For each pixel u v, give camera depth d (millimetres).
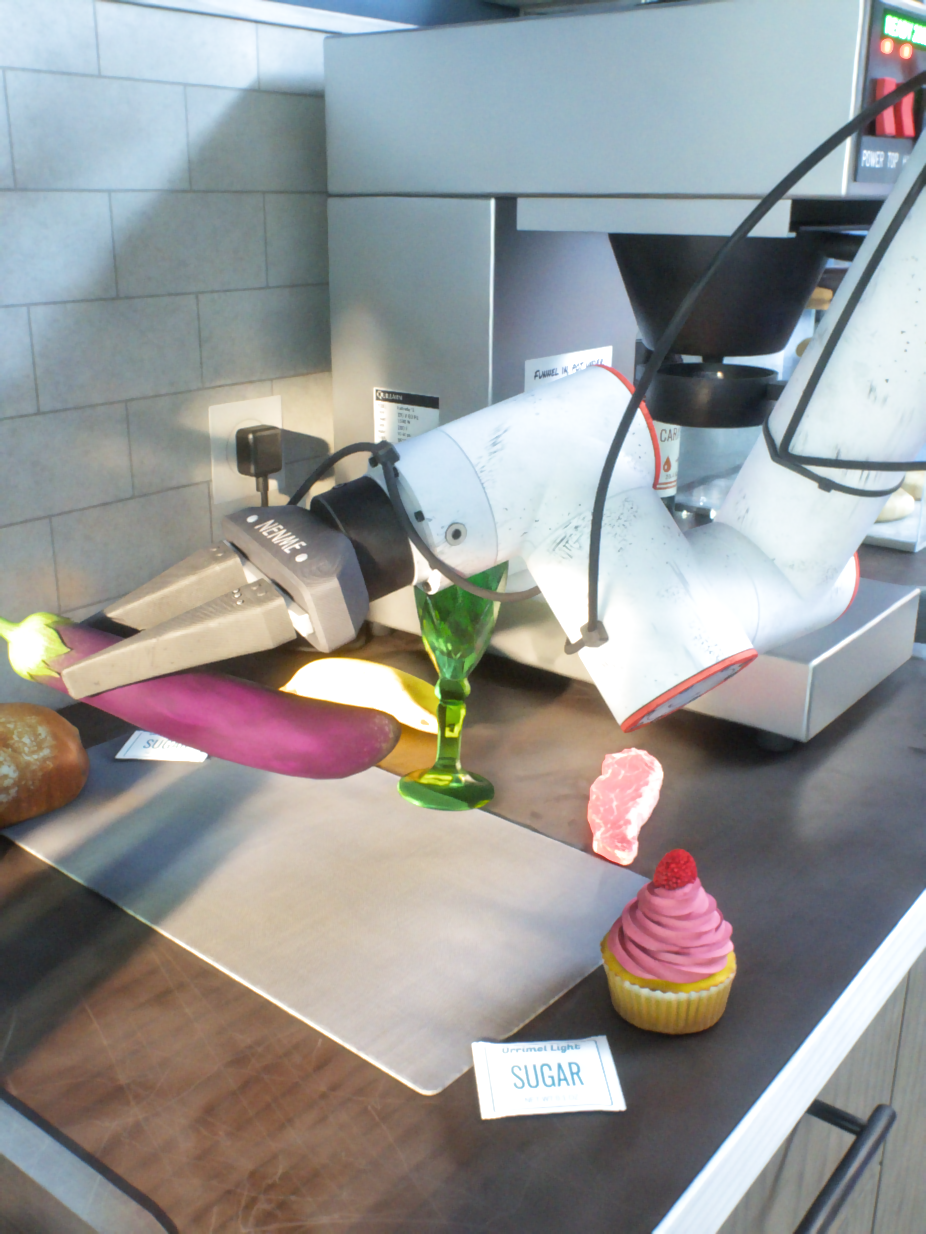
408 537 607
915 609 986
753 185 771
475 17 1168
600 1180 491
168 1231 465
